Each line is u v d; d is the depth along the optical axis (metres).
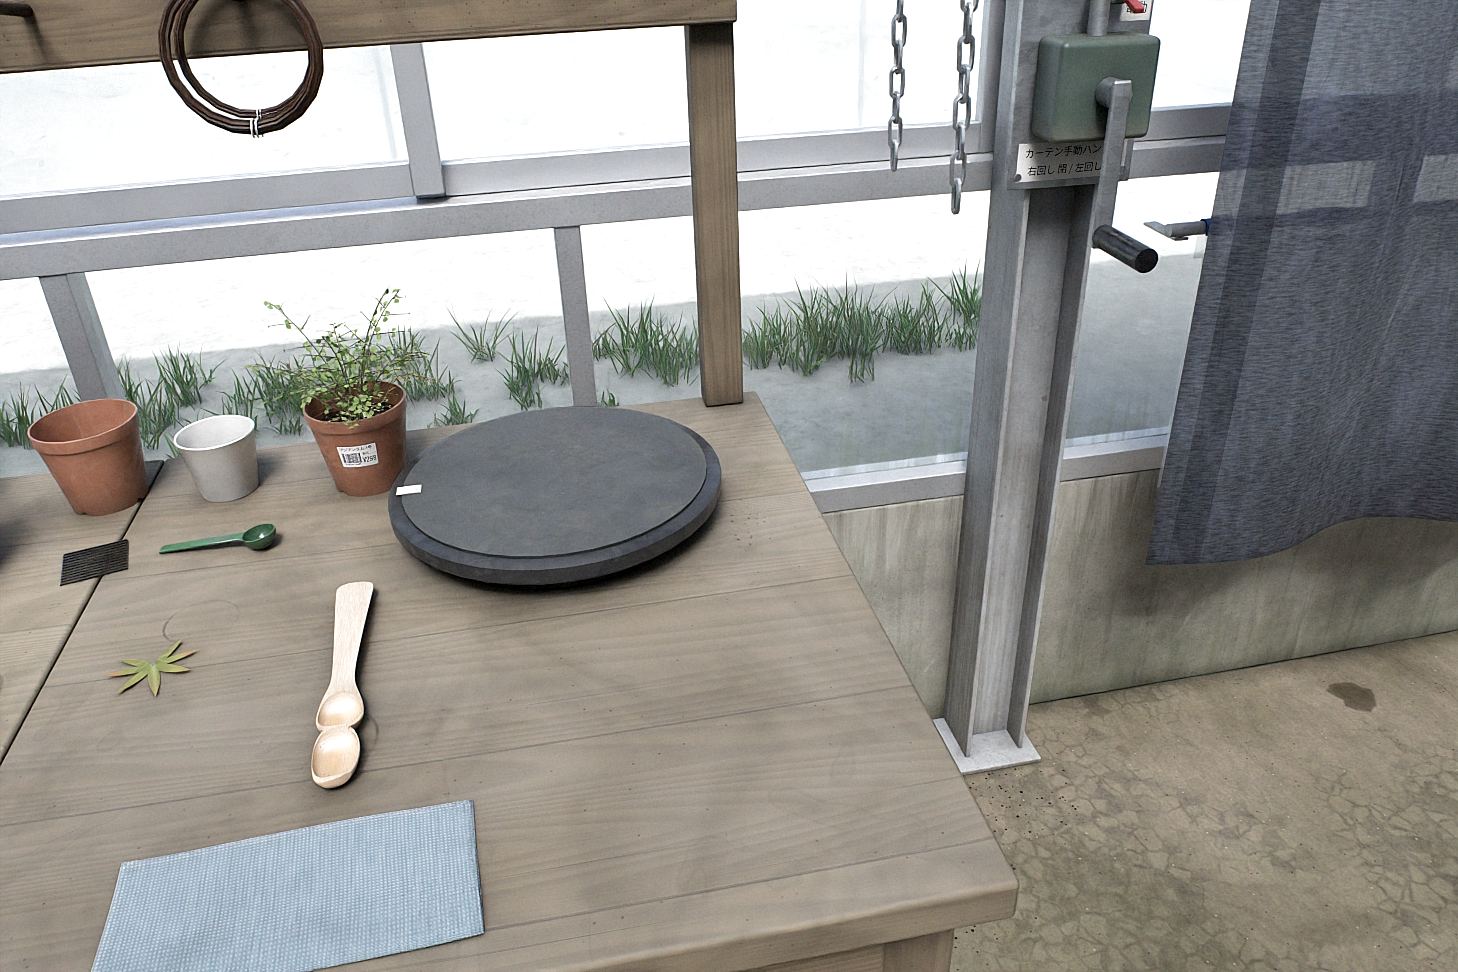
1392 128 1.222
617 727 0.693
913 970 0.644
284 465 1.027
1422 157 1.284
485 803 0.639
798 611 0.796
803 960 0.595
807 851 0.600
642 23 0.899
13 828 0.631
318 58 0.826
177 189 1.208
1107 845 1.590
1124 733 1.795
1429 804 1.631
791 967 0.596
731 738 0.681
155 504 0.970
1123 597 1.783
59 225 1.201
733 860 0.596
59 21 0.815
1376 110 1.200
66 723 0.713
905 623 1.718
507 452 0.943
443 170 1.285
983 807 1.665
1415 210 1.326
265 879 0.590
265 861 0.600
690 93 0.958
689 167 1.340
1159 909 1.488
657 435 0.961
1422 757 1.717
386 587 0.841
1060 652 1.815
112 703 0.729
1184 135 1.446
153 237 1.225
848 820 0.618
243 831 0.625
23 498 0.988
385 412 0.933
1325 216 1.253
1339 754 1.732
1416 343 1.441
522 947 0.551
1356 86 1.179
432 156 1.245
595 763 0.666
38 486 1.008
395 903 0.574
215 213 1.228
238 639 0.788
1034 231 1.374
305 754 0.680
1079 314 1.392
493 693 0.727
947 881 0.578
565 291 1.354
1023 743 1.774
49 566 0.884
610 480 0.892
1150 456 1.654
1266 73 1.170
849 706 0.703
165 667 0.760
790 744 0.674
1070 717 1.834
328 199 1.245
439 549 0.813
